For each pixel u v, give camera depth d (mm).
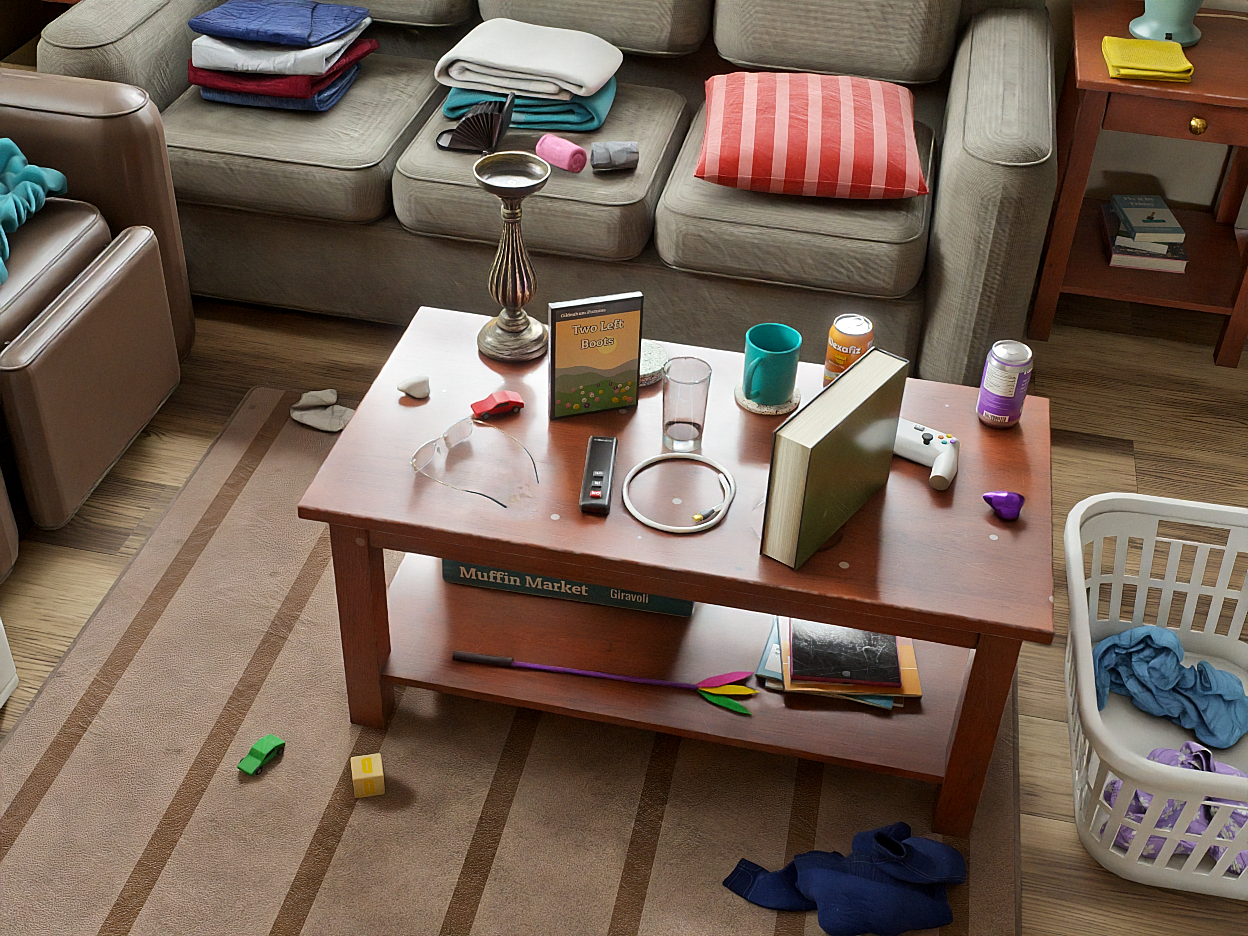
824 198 2806
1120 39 2993
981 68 2893
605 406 2214
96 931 2002
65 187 2591
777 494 1907
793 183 2733
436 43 3440
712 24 3280
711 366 2327
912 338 2855
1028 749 2329
